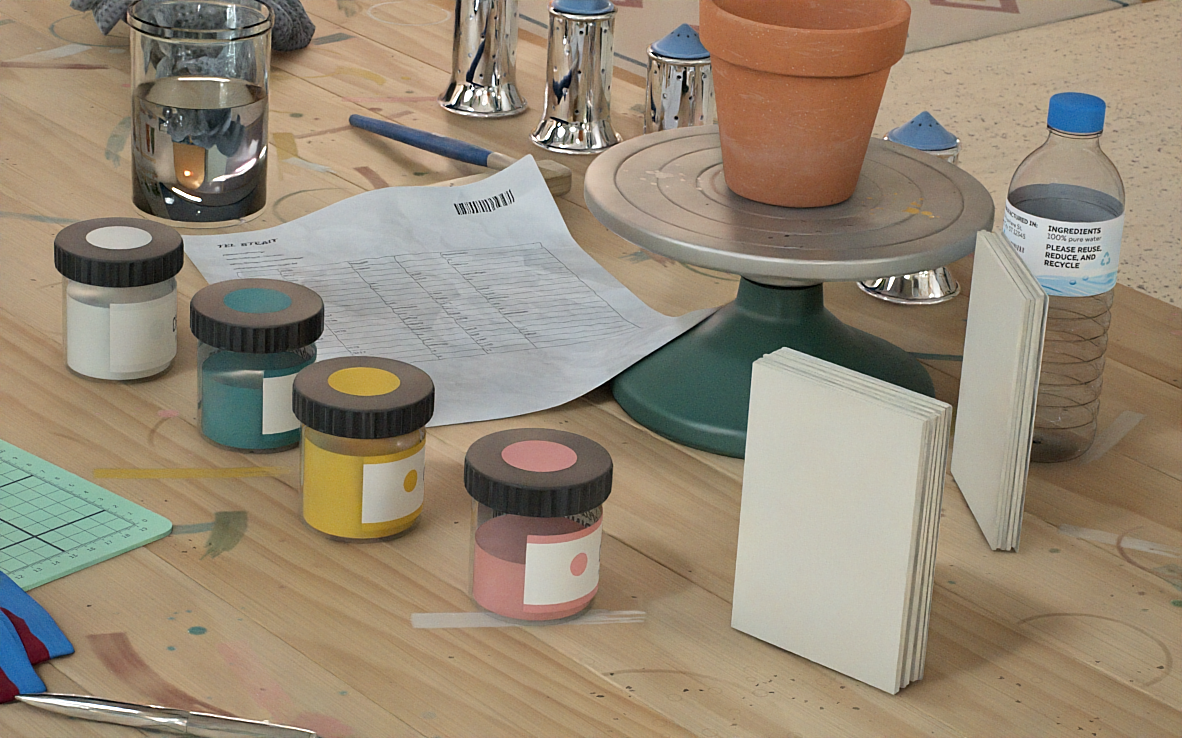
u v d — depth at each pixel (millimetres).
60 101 1959
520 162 1800
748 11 1544
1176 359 1664
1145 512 1484
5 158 1856
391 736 1250
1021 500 1427
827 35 1461
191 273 1701
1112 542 1452
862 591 1296
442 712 1270
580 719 1271
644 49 4729
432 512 1442
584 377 1581
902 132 1698
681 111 1828
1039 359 1399
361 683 1289
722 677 1310
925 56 4791
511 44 1969
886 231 1492
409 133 1893
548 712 1275
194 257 1718
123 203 1796
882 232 1491
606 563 1403
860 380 1289
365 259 1730
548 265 1739
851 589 1300
